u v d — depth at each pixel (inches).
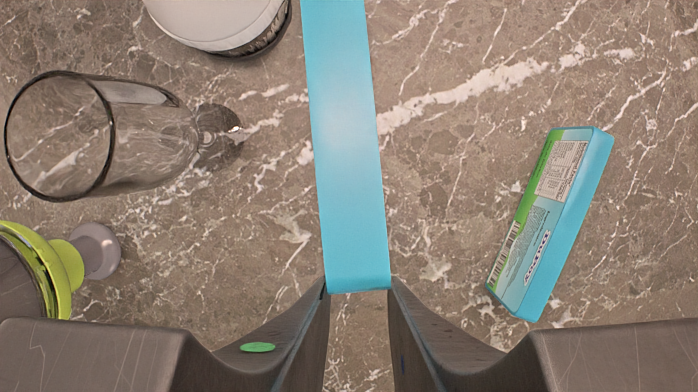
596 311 15.59
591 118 14.72
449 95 14.59
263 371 2.41
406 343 3.98
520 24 14.31
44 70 14.28
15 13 13.98
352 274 5.05
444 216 15.08
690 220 15.22
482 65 14.48
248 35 11.22
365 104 5.01
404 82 14.52
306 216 15.03
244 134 14.67
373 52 14.39
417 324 3.76
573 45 14.41
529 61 14.47
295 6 14.18
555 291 15.47
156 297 15.32
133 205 14.91
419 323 3.79
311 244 15.14
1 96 14.35
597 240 15.26
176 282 15.26
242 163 14.79
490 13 14.26
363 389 15.83
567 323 15.63
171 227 15.02
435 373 2.83
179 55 14.32
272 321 3.84
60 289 9.83
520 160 14.88
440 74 14.50
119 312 15.38
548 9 14.25
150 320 15.43
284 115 14.61
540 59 14.46
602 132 11.81
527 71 14.51
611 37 14.37
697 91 14.62
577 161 12.13
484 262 15.29
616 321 15.66
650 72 14.53
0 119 14.46
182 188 14.86
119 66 14.32
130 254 15.12
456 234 15.16
